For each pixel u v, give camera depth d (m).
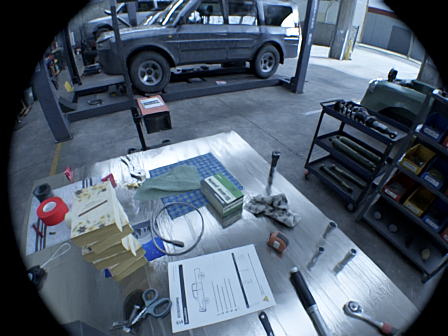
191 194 0.882
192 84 4.488
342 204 2.034
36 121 3.414
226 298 0.565
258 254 0.677
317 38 16.799
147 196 0.861
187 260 0.650
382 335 0.473
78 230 0.435
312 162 2.300
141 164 1.036
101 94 4.485
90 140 2.840
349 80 6.452
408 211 1.392
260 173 1.015
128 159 1.052
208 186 0.820
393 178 1.553
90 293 0.542
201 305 0.547
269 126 3.347
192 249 0.682
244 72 6.245
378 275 0.619
